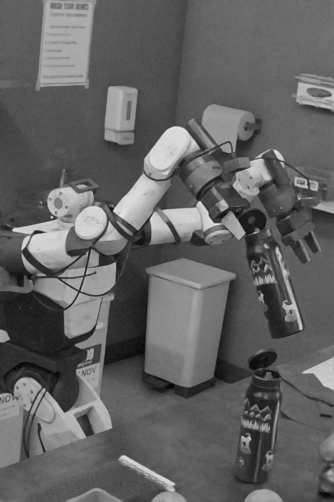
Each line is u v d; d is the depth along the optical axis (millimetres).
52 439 2768
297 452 2398
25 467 2198
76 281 2643
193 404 2599
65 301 2628
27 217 2783
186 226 2927
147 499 2123
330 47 4494
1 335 3496
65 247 2424
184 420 2505
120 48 4703
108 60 4667
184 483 2205
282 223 2742
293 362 2940
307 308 4765
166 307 4849
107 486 2156
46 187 4585
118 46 4690
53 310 2521
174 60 4993
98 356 3916
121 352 5244
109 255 2473
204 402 2617
